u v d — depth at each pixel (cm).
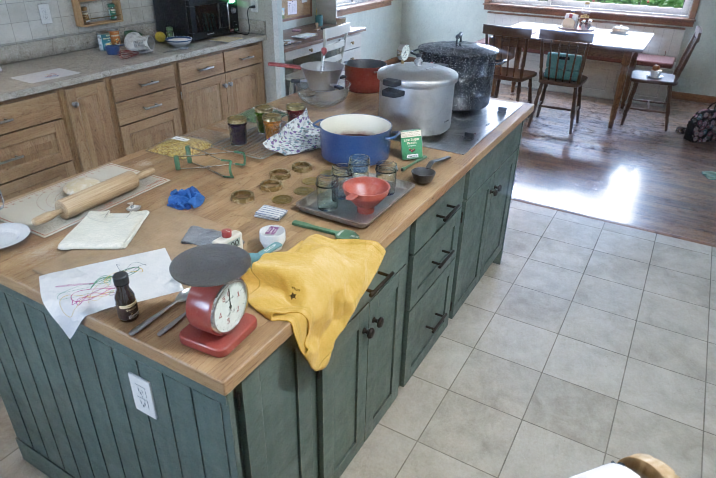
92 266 138.5
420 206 172.8
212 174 191.8
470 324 268.7
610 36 546.4
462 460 200.0
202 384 109.1
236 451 121.1
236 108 432.5
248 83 436.7
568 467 198.1
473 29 719.2
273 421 133.7
